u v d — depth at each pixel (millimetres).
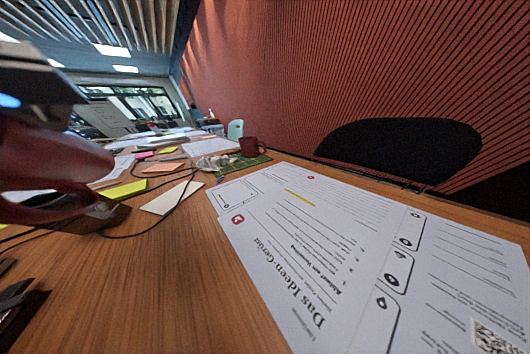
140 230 194
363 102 832
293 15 849
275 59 1121
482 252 133
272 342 92
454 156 301
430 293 108
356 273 124
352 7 649
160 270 141
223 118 2881
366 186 254
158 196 276
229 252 153
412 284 114
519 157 543
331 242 154
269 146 2062
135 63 3583
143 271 141
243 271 134
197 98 3484
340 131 498
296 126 1384
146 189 302
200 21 1576
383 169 438
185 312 109
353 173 1294
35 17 1849
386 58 658
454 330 90
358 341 89
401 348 85
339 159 551
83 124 4200
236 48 1387
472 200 718
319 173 317
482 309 98
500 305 99
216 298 116
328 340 90
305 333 93
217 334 97
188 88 3579
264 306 109
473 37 479
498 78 485
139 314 110
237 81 1711
